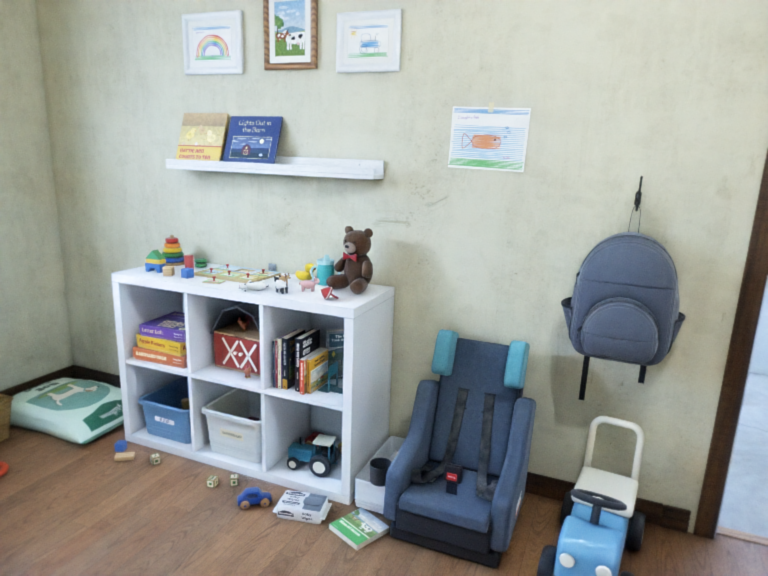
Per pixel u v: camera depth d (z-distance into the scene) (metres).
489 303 2.159
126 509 2.066
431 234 2.190
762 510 2.195
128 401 2.490
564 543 1.647
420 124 2.116
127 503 2.100
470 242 2.137
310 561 1.836
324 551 1.884
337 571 1.797
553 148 1.953
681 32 1.740
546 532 2.020
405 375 2.365
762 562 1.906
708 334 1.888
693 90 1.760
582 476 1.978
